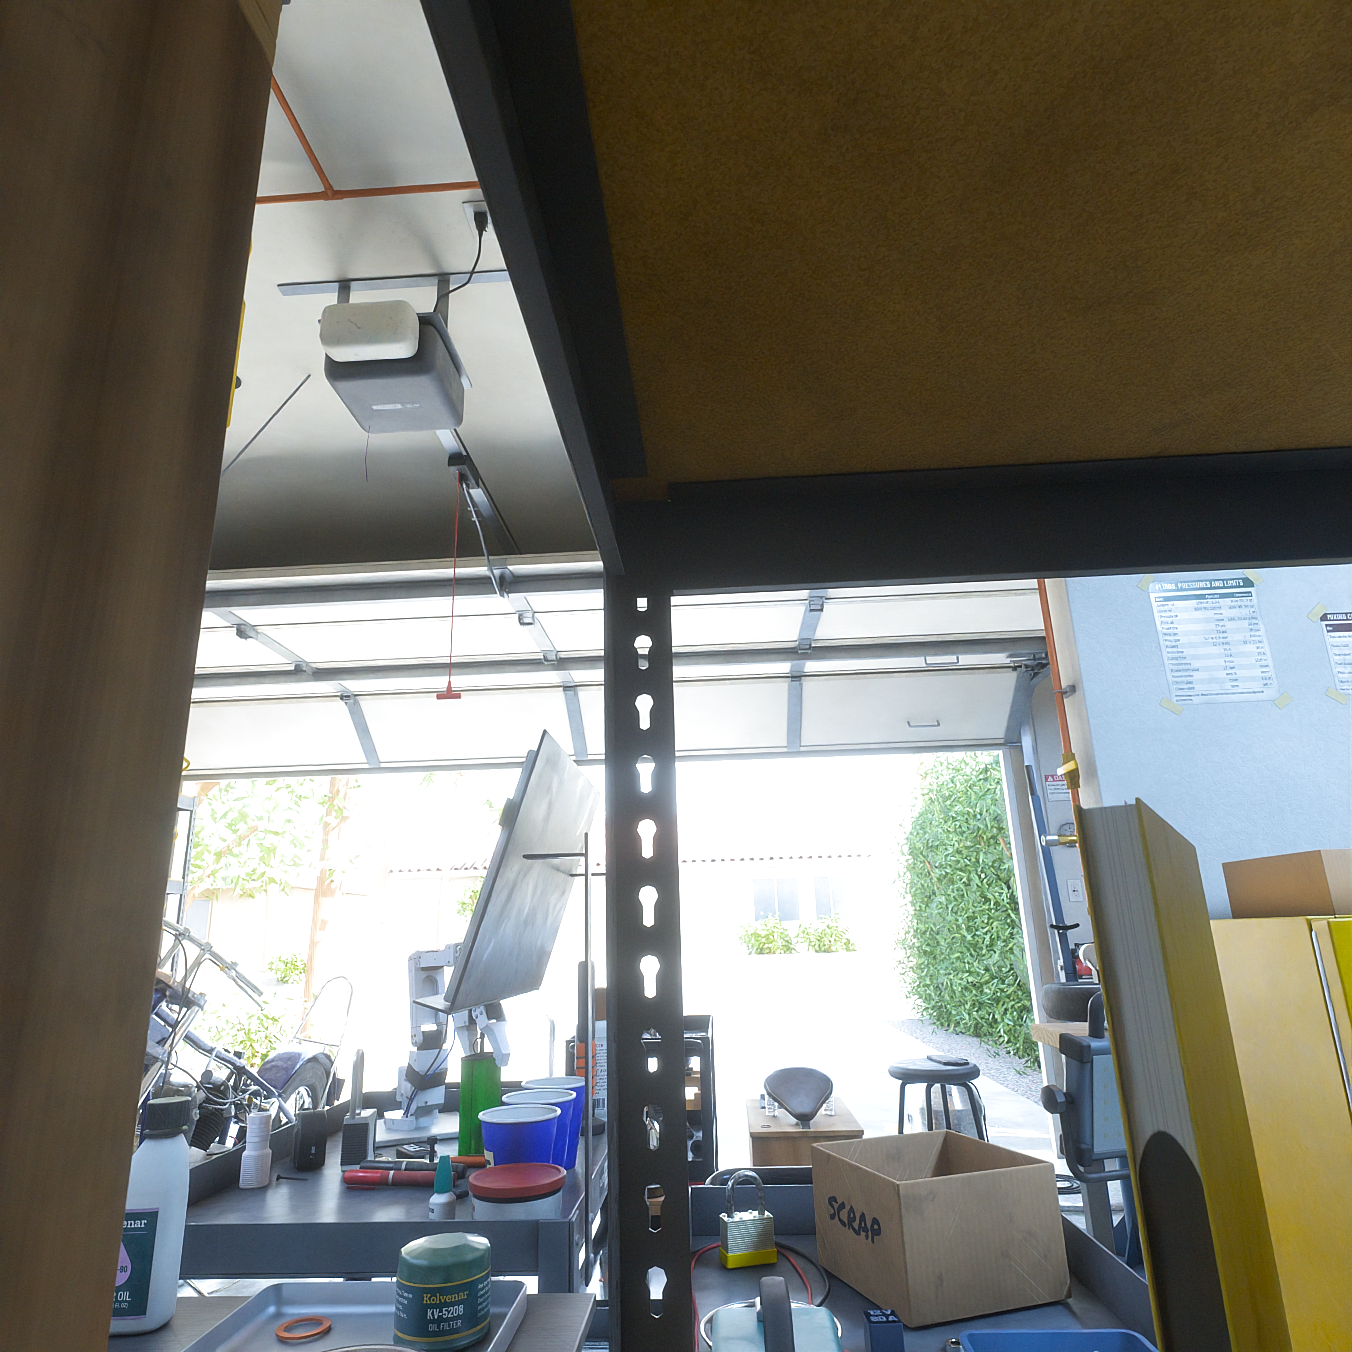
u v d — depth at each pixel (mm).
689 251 366
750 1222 916
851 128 312
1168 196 345
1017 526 555
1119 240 366
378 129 1849
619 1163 469
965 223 355
